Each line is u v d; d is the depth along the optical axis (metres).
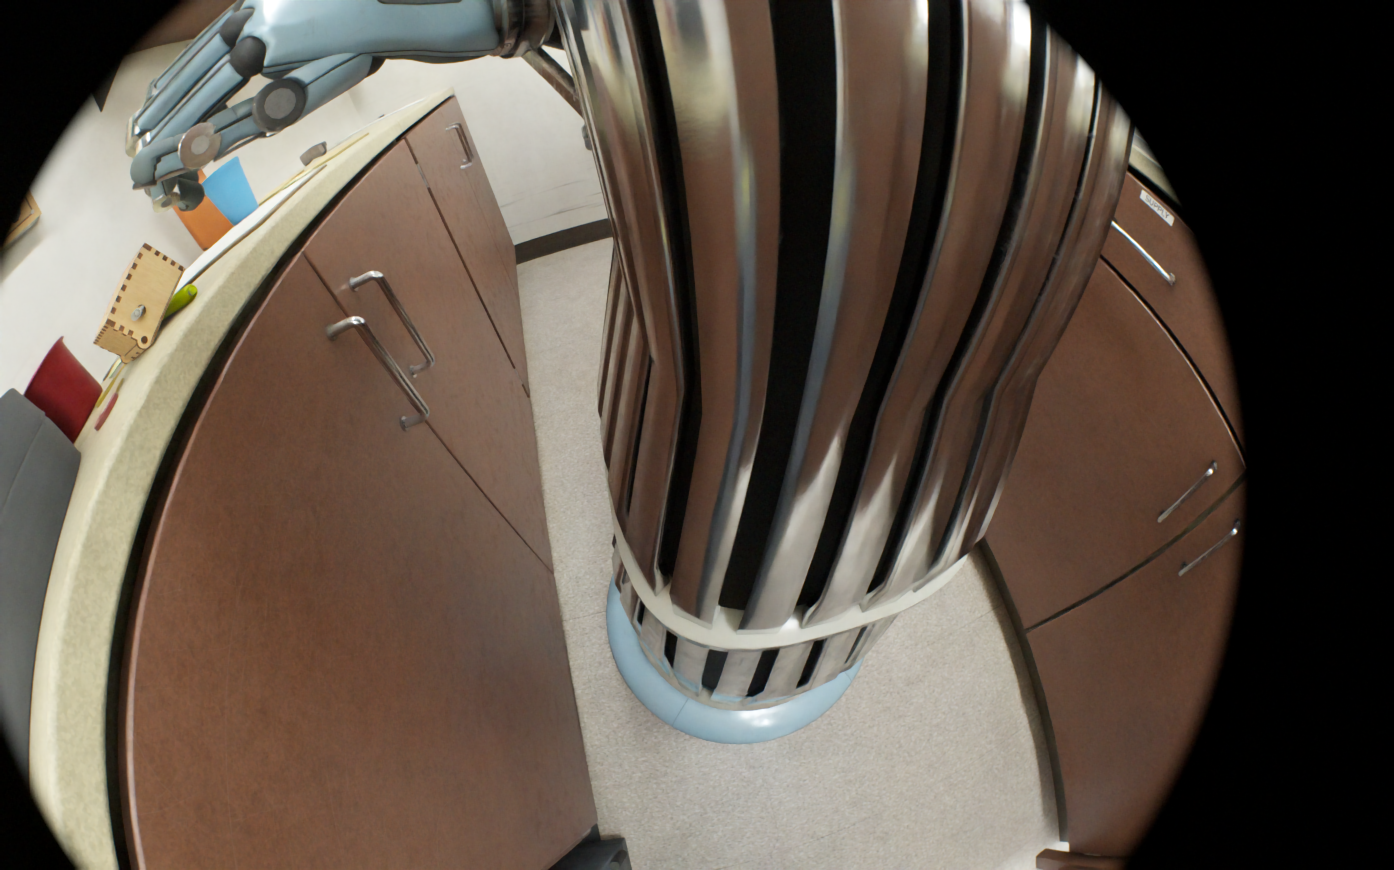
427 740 0.293
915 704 0.682
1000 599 0.723
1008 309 0.087
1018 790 0.483
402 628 0.319
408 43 0.100
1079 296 0.082
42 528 0.081
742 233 0.084
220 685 0.138
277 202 0.281
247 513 0.190
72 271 0.192
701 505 0.178
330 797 0.174
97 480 0.096
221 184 0.338
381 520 0.335
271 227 0.229
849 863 0.548
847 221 0.073
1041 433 0.495
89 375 0.192
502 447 0.777
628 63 0.062
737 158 0.068
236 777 0.122
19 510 0.066
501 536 0.639
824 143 0.073
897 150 0.055
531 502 0.885
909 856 0.511
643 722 0.809
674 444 0.174
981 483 0.156
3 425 0.058
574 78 0.114
